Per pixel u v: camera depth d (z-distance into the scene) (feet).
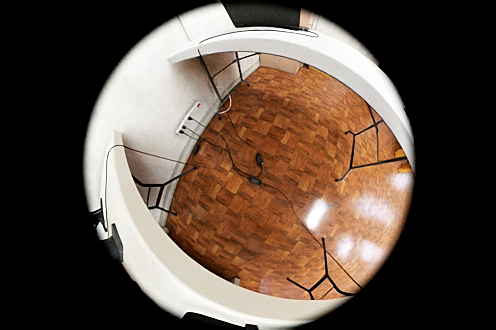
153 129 1.368
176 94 1.435
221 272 2.118
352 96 2.596
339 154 2.346
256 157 2.541
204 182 2.682
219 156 2.752
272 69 3.244
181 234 2.491
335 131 2.471
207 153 2.814
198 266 0.264
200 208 2.573
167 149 1.978
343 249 1.729
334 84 2.806
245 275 2.033
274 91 2.957
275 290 1.744
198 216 2.539
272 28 0.422
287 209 2.320
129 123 0.803
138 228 0.213
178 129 1.968
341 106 2.582
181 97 1.599
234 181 2.591
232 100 3.064
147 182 1.636
